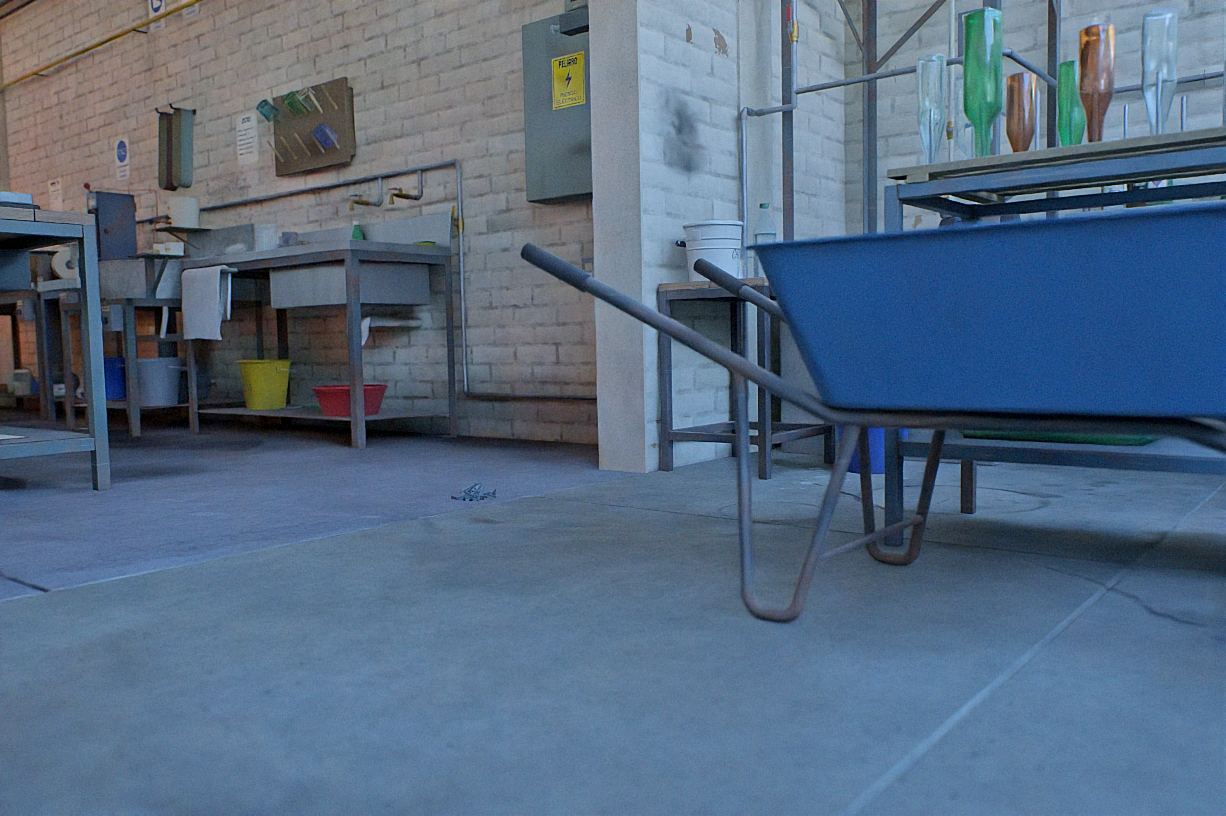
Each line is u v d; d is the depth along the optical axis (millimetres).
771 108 3590
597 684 1266
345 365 5217
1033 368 1261
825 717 1141
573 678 1290
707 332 3509
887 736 1084
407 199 4640
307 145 5168
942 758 1025
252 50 5551
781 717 1144
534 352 4354
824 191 4175
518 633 1494
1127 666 1292
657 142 3242
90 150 6846
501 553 2060
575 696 1225
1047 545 2029
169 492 3031
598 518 2440
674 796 952
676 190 3343
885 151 4220
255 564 2004
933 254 1283
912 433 3398
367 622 1569
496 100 4392
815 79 4086
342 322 5199
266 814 933
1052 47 3736
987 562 1890
